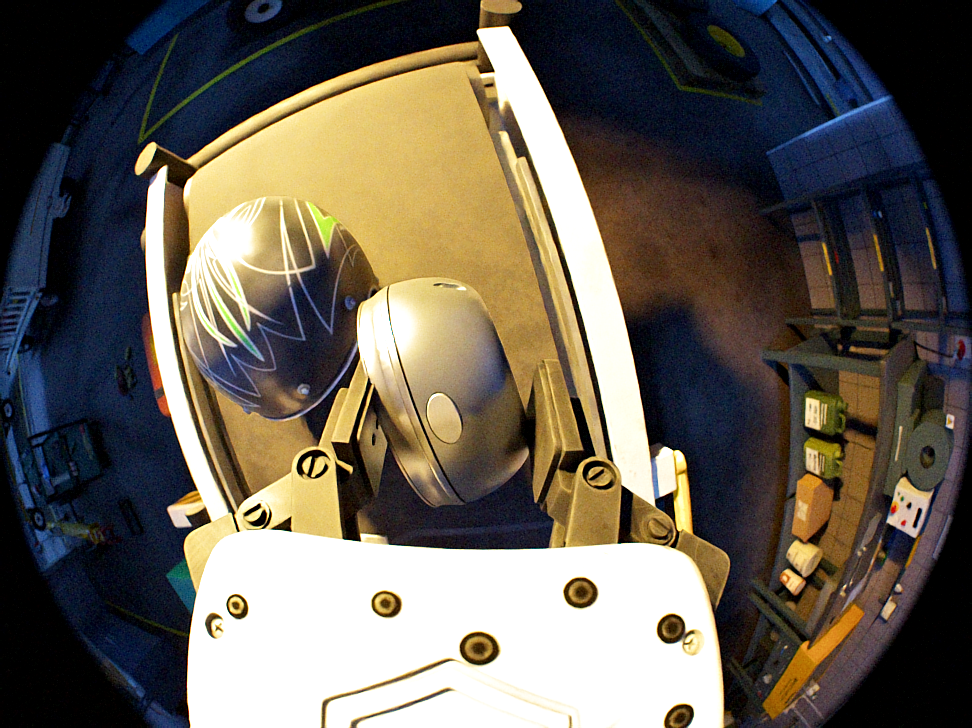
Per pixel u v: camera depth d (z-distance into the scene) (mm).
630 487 520
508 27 425
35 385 1270
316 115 480
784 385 1590
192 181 476
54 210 745
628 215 1451
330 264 315
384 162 499
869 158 632
